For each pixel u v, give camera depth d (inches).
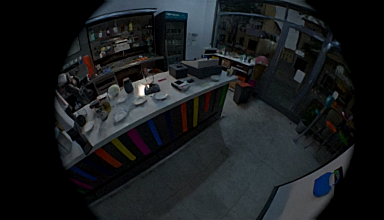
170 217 26.88
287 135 67.73
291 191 23.89
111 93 24.09
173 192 36.04
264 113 86.19
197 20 89.71
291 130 72.49
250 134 66.32
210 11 82.37
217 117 66.00
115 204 23.11
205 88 33.47
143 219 22.92
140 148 29.89
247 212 30.18
